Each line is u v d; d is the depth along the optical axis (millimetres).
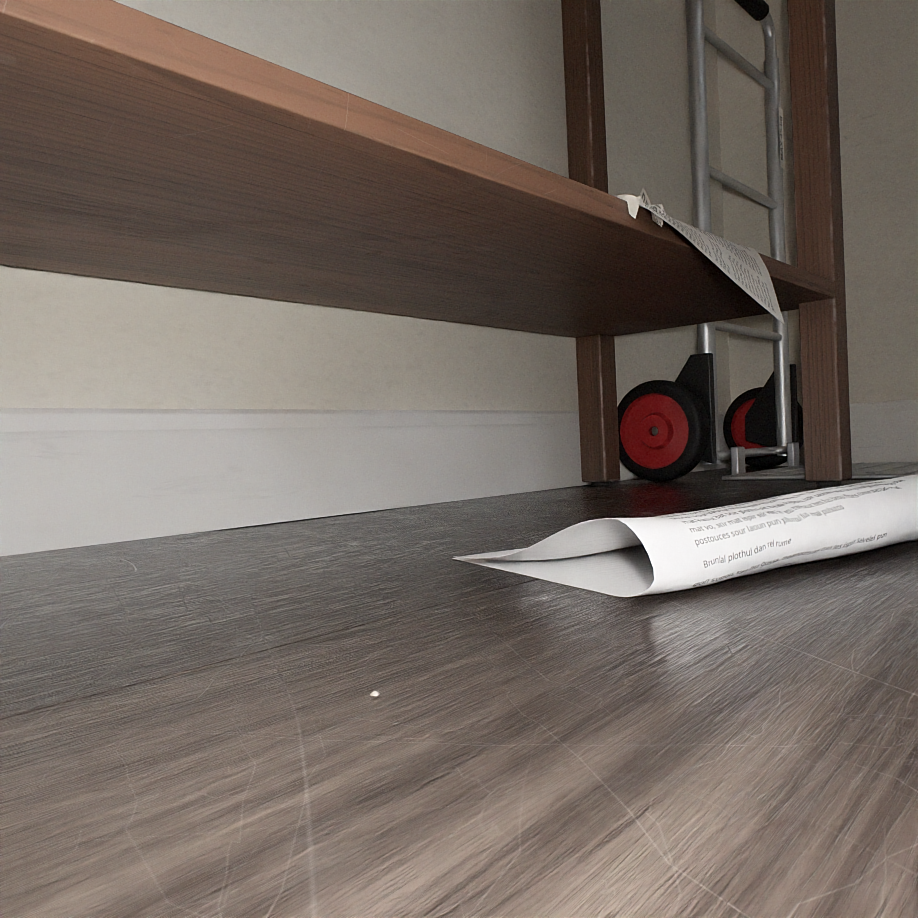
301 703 178
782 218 1182
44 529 517
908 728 147
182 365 604
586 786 129
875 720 152
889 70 1170
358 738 155
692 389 994
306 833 117
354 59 739
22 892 104
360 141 323
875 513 327
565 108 999
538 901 97
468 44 862
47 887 105
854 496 330
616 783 129
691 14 987
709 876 101
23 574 410
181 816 124
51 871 109
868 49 1187
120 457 556
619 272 599
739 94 1322
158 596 326
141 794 133
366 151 334
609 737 149
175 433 588
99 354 557
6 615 299
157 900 101
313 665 209
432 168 358
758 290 514
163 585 353
